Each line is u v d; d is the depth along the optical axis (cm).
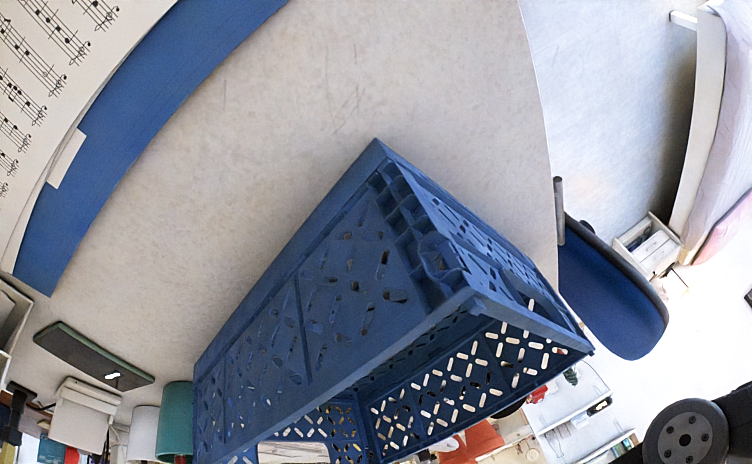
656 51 110.2
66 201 16.5
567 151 140.5
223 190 20.3
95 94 13.3
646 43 106.7
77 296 22.6
